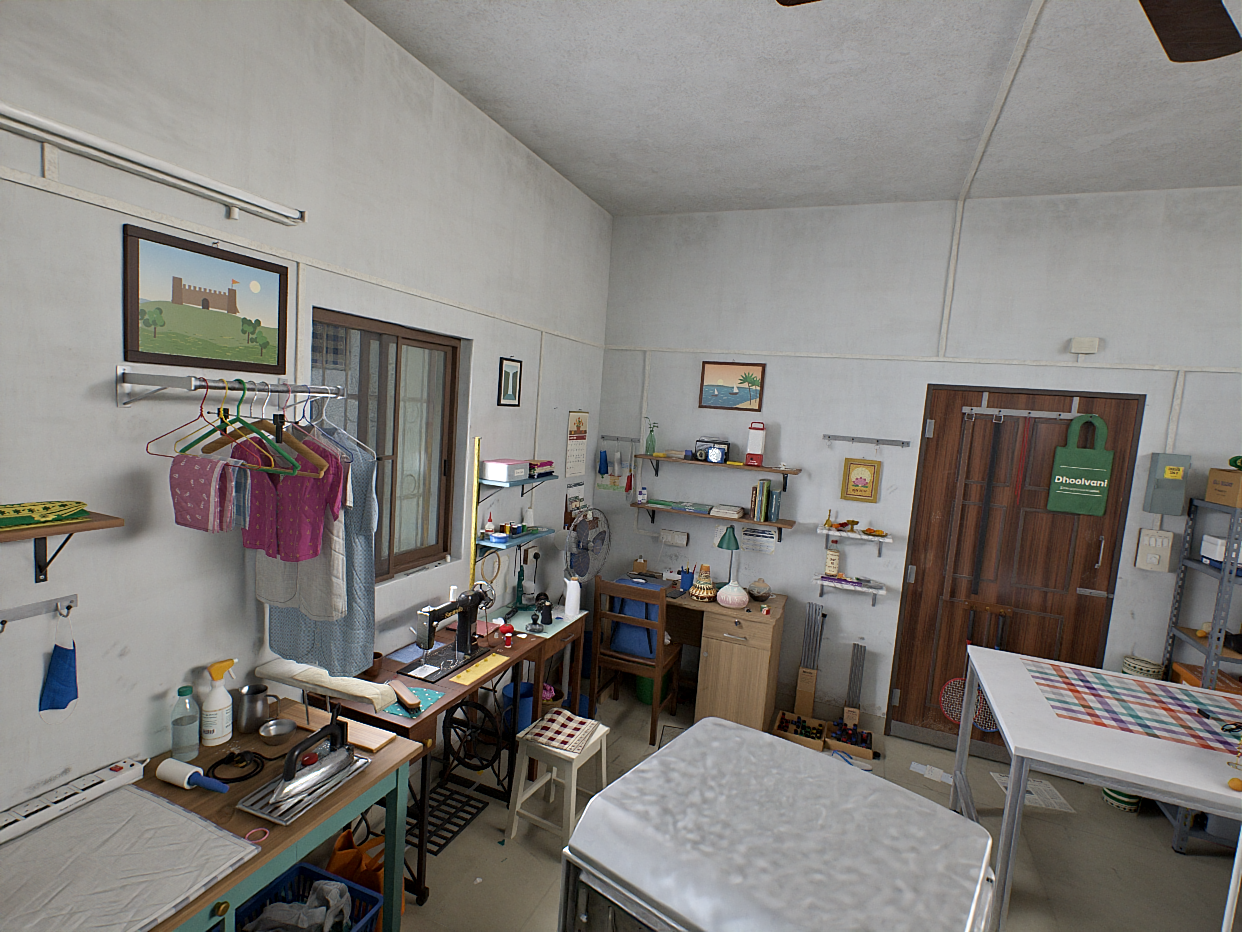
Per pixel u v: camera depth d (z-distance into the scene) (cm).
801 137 278.3
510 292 312.5
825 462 374.1
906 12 189.2
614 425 425.3
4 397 135.6
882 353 358.2
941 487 351.2
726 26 202.6
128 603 163.3
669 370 407.7
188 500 150.6
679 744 162.6
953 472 348.3
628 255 413.3
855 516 369.6
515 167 304.7
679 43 213.9
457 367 290.9
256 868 137.5
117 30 147.4
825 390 371.4
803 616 385.1
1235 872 155.7
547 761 253.4
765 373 384.2
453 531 300.2
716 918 113.5
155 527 167.5
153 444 164.8
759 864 121.2
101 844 136.7
